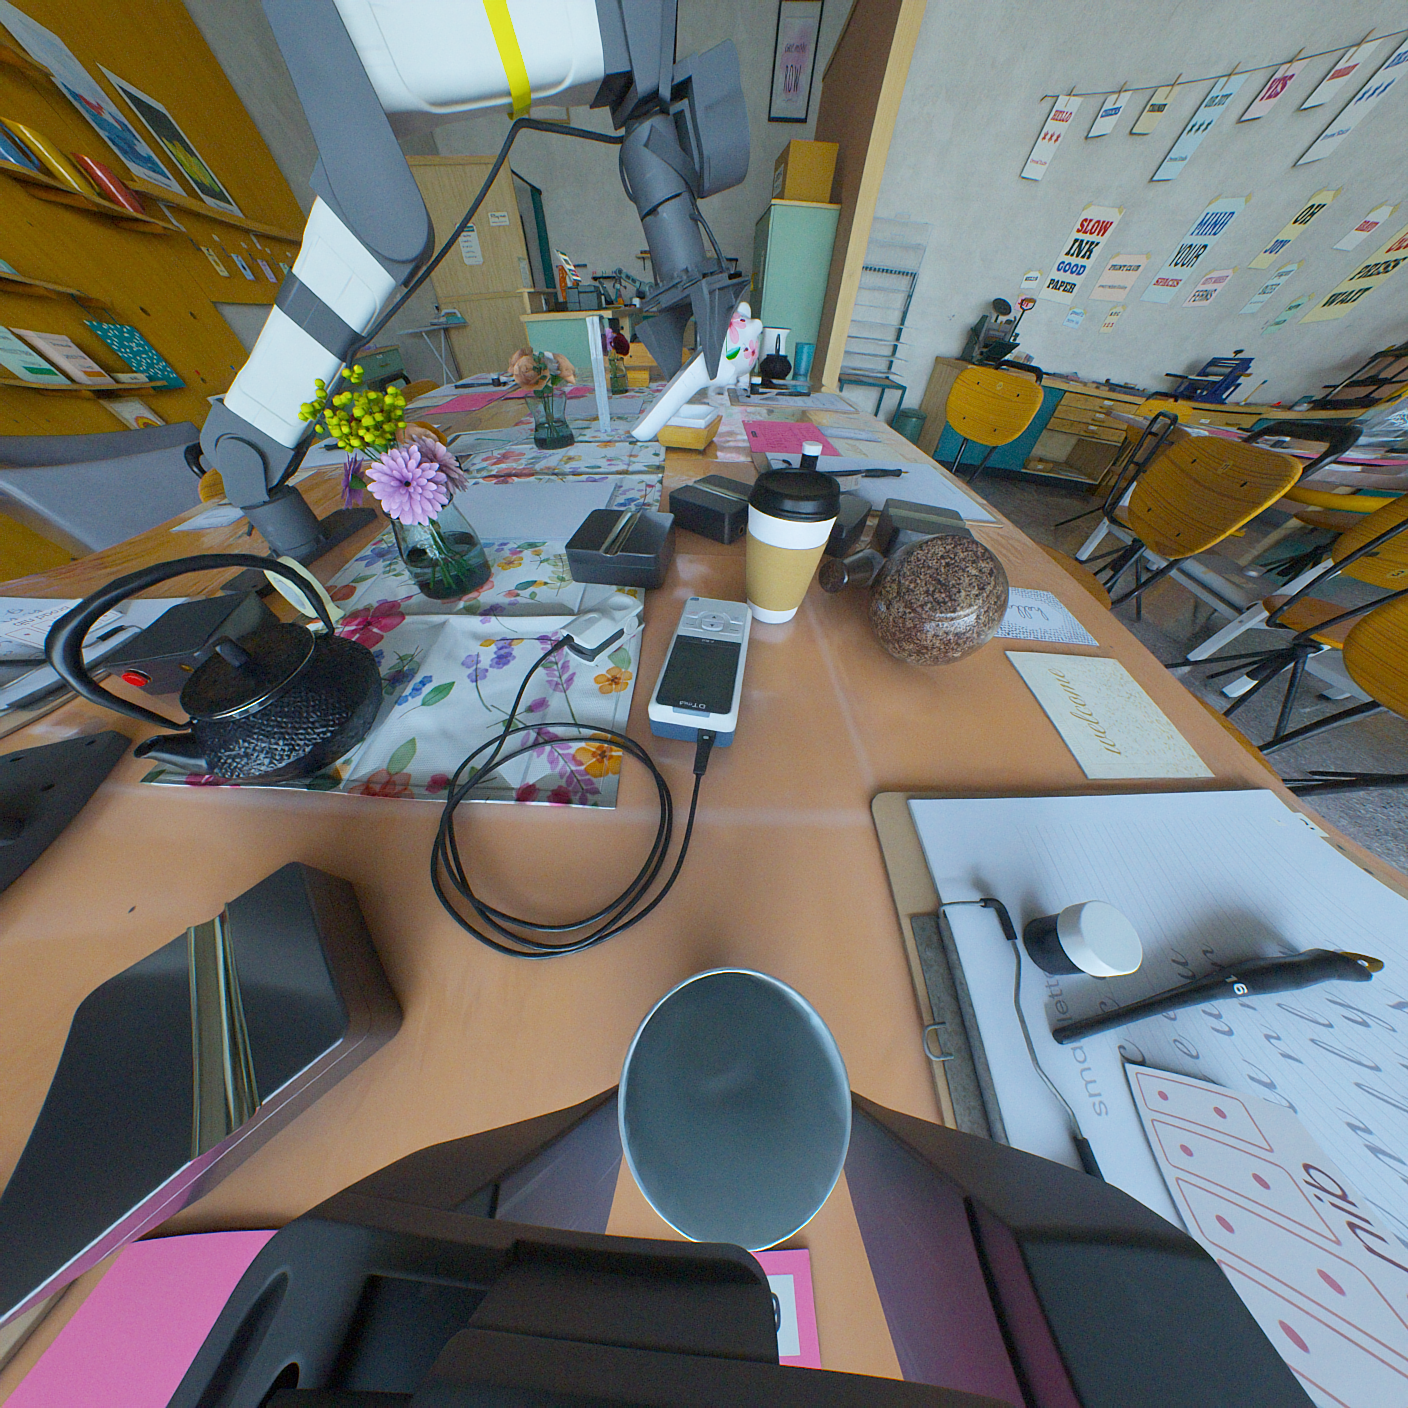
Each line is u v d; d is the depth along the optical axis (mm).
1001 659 291
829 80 1912
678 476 523
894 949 164
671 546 359
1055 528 2325
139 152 1450
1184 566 1487
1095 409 2406
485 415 802
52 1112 95
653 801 210
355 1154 112
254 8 1907
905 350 2612
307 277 240
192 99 1620
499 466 555
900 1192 52
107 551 420
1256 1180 102
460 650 283
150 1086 98
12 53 1192
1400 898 166
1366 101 1778
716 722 211
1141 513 779
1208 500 627
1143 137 1774
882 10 1381
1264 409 2280
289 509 344
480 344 3738
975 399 1176
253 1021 110
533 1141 57
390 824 196
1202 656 1419
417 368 3262
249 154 1782
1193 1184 104
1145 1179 107
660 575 328
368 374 2385
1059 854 185
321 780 209
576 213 3502
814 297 2170
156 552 416
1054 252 2076
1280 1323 91
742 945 165
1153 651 1511
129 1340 91
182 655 231
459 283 3288
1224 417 2332
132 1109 95
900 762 228
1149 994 141
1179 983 143
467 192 2783
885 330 2519
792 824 202
